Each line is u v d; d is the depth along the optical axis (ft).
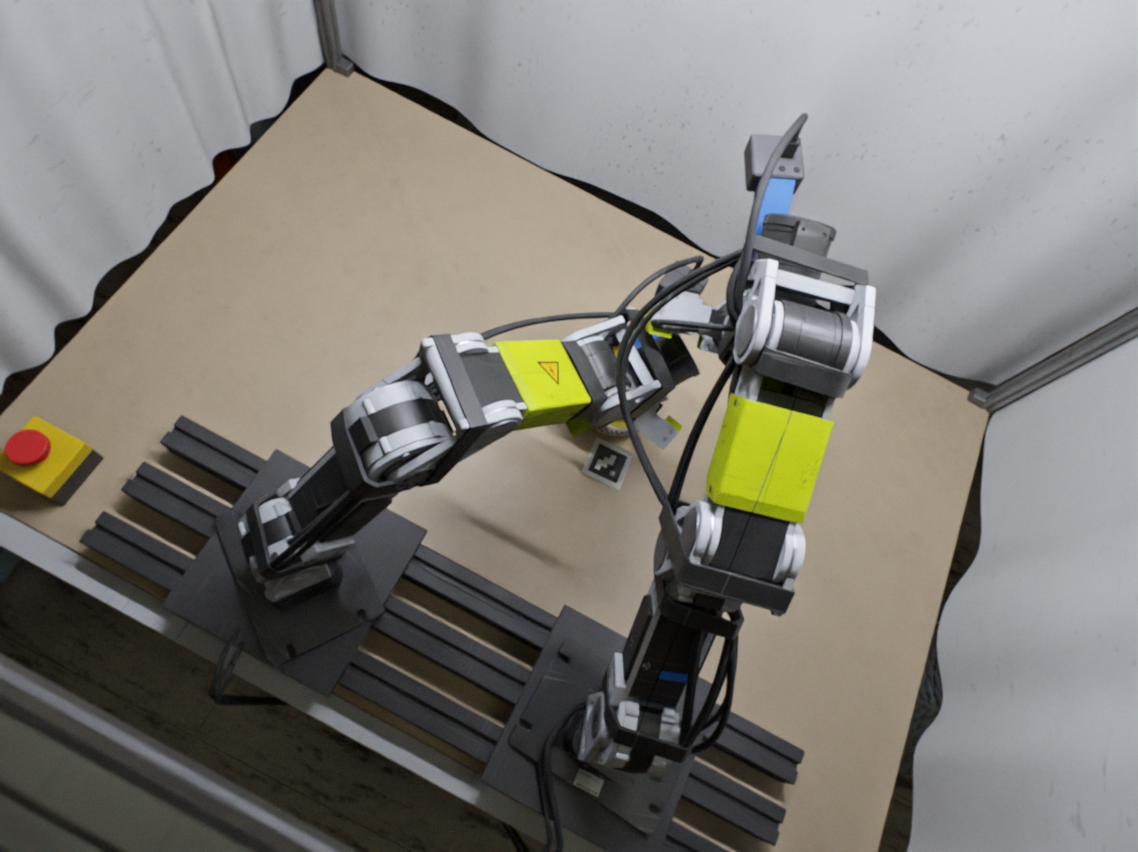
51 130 2.479
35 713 0.254
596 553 3.003
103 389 2.914
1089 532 2.666
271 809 0.297
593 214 3.641
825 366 1.585
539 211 3.593
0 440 2.777
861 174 2.989
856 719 2.929
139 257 6.364
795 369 1.590
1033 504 3.074
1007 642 2.722
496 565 2.916
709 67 2.891
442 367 1.755
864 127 2.810
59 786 0.245
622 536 3.048
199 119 3.180
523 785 2.503
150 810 0.247
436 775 2.613
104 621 5.273
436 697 2.578
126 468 2.816
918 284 3.317
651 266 3.583
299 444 2.964
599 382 2.105
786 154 1.898
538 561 2.950
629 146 3.406
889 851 5.587
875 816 2.803
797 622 3.037
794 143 1.861
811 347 1.583
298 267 3.259
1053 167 2.582
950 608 3.126
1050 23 2.208
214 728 5.140
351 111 3.627
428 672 2.727
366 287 3.279
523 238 3.518
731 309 1.742
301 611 2.562
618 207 4.339
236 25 3.042
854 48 2.527
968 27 2.353
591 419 2.165
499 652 2.795
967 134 2.604
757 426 1.634
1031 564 2.829
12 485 2.726
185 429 2.778
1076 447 2.932
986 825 2.456
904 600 3.153
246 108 3.409
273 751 5.148
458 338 1.828
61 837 0.252
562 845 2.422
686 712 2.043
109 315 3.031
